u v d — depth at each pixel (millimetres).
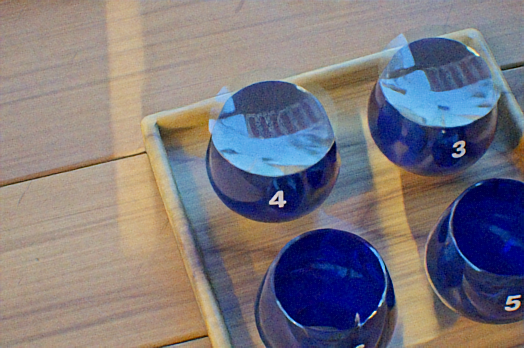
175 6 694
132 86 667
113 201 632
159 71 672
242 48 679
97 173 641
